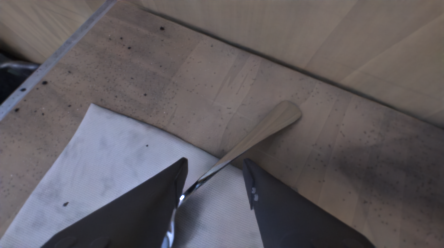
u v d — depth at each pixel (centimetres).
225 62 18.2
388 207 13.6
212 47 18.8
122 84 17.7
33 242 13.4
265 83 17.3
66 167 15.1
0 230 13.8
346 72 18.0
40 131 16.3
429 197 13.8
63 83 17.9
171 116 16.5
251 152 15.2
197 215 13.7
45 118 16.7
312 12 15.0
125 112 16.7
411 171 14.4
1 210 14.3
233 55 18.4
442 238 12.9
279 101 16.7
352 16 13.9
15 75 72.8
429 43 13.0
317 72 19.7
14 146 15.9
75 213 14.0
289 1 15.1
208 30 22.0
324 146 15.2
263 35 19.0
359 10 13.4
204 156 15.1
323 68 18.9
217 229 13.3
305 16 15.5
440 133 15.3
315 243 5.3
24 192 14.7
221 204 13.9
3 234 13.7
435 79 14.8
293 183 14.4
